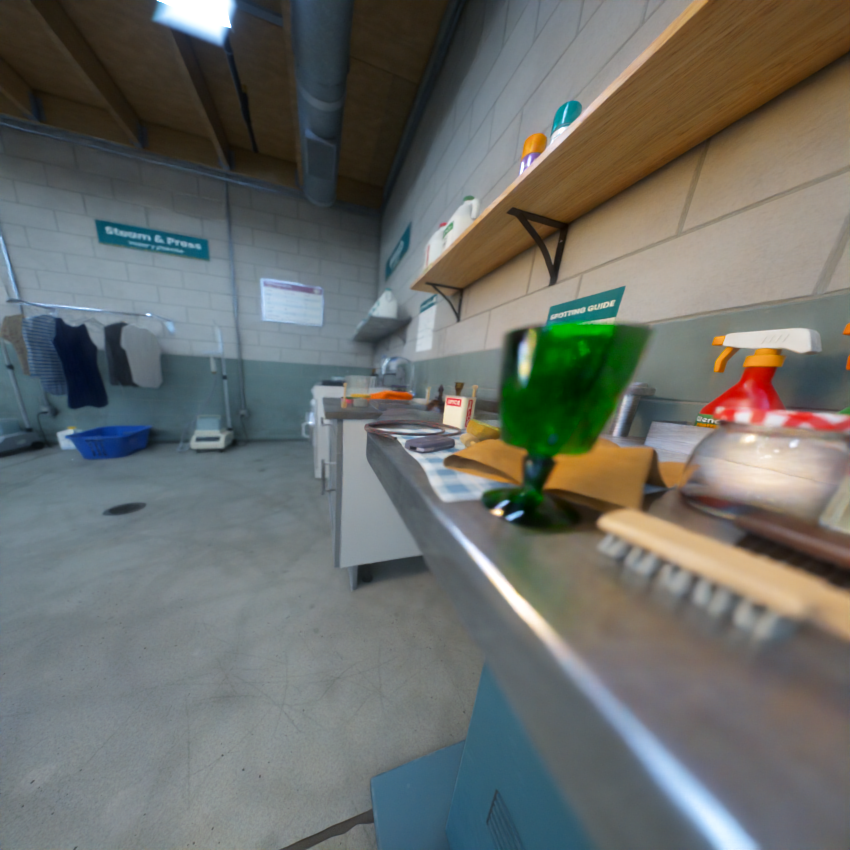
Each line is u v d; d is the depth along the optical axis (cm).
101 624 84.1
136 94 199.5
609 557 13.9
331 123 159.6
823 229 36.7
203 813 49.2
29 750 56.0
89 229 231.6
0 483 176.3
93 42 168.8
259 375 301.9
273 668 74.1
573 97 72.7
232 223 258.2
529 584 11.7
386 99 193.5
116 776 53.1
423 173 176.5
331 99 145.5
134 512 149.9
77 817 48.0
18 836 45.8
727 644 9.4
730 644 9.4
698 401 49.0
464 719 65.1
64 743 57.3
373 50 165.1
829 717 7.3
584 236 69.8
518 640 10.5
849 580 12.3
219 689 68.5
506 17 98.8
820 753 6.6
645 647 9.1
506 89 98.5
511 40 96.0
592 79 68.0
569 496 21.1
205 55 172.5
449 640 85.0
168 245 248.8
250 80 185.8
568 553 14.1
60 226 226.2
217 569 110.1
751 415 17.8
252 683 70.3
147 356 242.6
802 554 13.2
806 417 16.1
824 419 15.7
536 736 9.7
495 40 104.6
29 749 56.1
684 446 40.5
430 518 18.8
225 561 115.0
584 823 7.9
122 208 233.8
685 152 50.6
